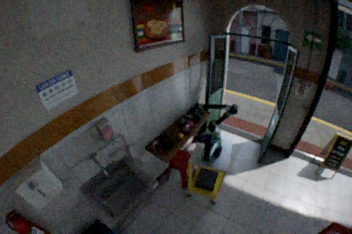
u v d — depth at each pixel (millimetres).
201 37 1751
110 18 759
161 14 1080
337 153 1251
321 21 884
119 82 1005
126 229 1309
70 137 778
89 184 962
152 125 1475
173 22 1233
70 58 652
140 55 1085
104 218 769
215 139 1208
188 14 1382
